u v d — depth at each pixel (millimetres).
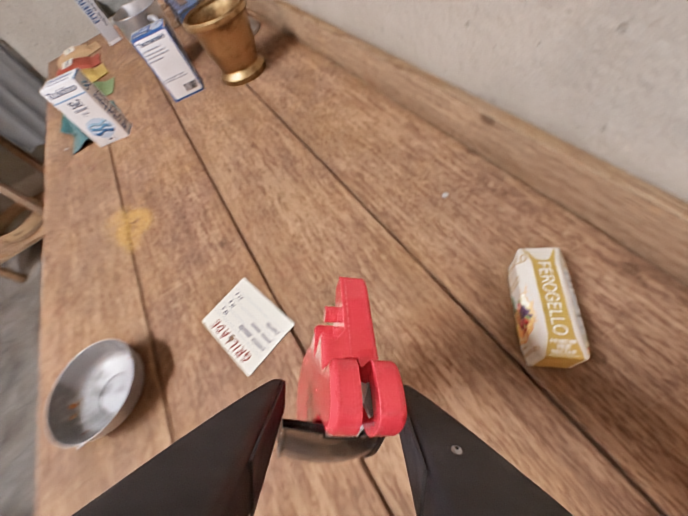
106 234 534
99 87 857
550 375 269
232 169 534
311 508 266
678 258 271
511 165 376
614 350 266
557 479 235
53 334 447
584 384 260
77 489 326
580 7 243
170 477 77
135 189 580
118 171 629
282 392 125
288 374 329
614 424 243
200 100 691
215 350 366
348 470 272
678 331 261
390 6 423
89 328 435
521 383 272
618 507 220
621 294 286
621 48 236
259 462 93
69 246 544
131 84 840
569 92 287
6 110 1677
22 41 1593
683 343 257
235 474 80
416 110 479
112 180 617
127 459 328
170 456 85
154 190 563
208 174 551
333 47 592
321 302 362
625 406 246
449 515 70
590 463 235
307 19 619
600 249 311
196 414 333
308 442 127
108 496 72
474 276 330
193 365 364
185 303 413
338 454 134
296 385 321
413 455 95
